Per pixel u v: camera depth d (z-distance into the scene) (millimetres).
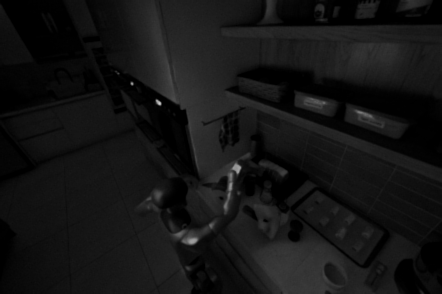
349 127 652
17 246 1954
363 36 488
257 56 1127
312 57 888
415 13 468
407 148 539
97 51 3361
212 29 884
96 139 3550
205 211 1305
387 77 700
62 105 2991
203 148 1171
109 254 1817
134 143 3450
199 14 819
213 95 1048
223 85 1061
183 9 772
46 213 2278
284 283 763
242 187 1198
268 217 958
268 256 850
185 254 795
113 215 2184
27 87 3080
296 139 1153
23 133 2846
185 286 1554
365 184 921
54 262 1792
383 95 730
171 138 1504
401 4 482
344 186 1017
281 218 919
